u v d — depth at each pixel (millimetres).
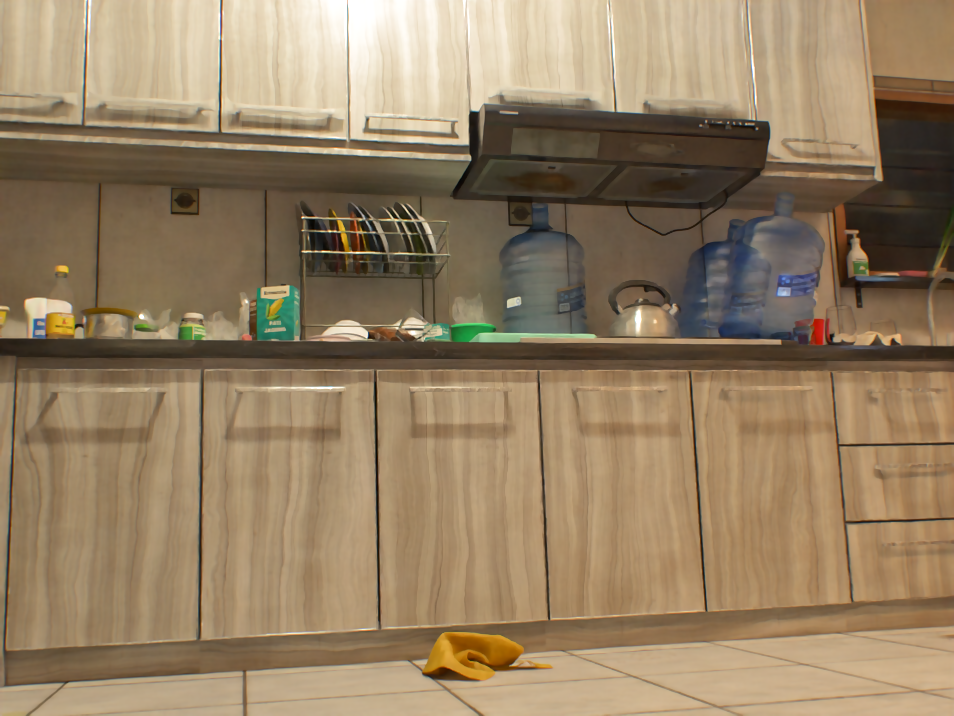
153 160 2968
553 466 2681
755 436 2826
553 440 2693
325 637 2517
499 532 2619
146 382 2485
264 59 2964
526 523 2639
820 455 2861
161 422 2477
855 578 2821
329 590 2500
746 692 1906
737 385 2839
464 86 3091
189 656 2440
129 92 2859
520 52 3153
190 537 2448
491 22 3148
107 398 2459
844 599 2803
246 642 2474
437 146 3061
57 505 2393
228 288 3178
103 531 2406
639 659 2419
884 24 3909
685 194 3426
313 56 2999
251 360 2569
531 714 1758
